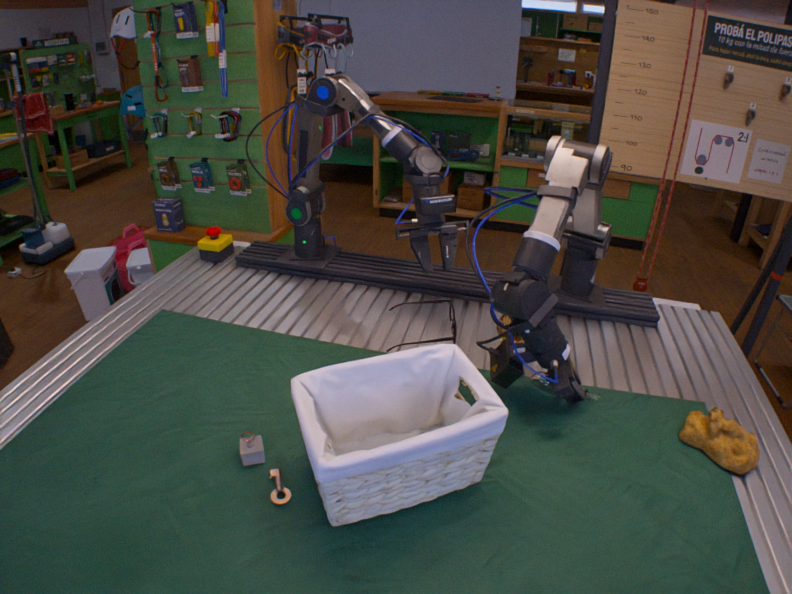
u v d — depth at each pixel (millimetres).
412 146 913
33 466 574
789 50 1300
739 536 493
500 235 3350
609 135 1659
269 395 748
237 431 675
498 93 3352
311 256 1113
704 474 590
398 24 3449
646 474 600
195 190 1783
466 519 551
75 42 4351
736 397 732
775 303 2531
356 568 491
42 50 3965
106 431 653
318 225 1092
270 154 1721
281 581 472
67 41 4243
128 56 6045
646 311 940
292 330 916
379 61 3632
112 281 2308
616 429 682
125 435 650
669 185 4824
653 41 1450
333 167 4969
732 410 712
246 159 1700
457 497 581
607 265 2949
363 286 1078
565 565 488
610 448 648
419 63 3562
